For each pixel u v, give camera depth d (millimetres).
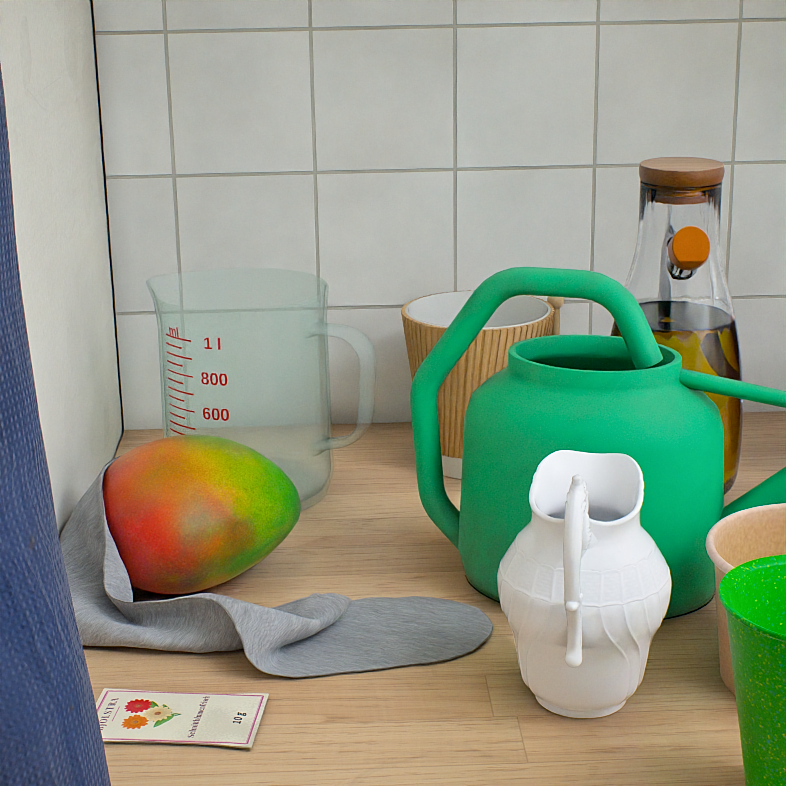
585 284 828
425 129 1096
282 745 730
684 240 904
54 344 888
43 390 851
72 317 952
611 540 717
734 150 1109
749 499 837
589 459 770
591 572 712
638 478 743
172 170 1097
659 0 1074
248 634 787
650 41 1083
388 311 1136
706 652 811
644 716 750
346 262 1123
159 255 1116
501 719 749
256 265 1121
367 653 811
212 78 1078
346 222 1114
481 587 871
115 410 1126
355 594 883
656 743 726
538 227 1121
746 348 1157
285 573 912
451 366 870
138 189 1101
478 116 1094
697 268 915
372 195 1109
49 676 383
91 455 1011
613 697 739
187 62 1074
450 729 741
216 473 859
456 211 1115
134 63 1073
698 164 952
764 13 1080
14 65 796
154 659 813
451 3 1069
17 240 792
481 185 1110
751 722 638
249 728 740
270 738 736
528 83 1089
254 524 865
